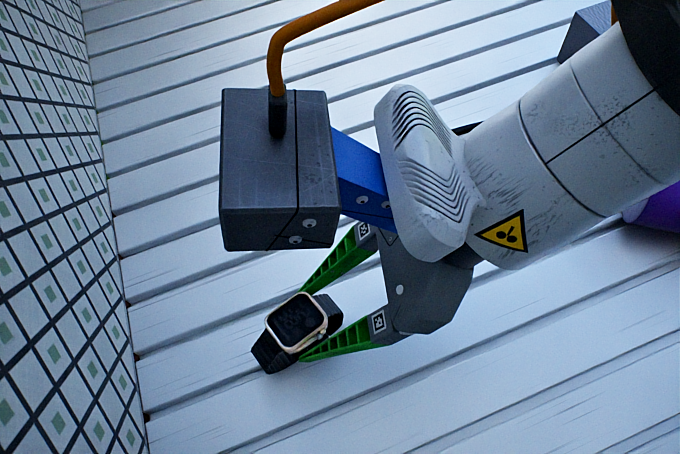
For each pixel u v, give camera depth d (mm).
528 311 416
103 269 426
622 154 176
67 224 388
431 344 407
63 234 374
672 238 441
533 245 215
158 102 581
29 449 247
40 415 265
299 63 599
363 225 326
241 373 407
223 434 381
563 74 192
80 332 343
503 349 401
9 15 430
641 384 379
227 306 438
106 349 373
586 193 190
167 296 447
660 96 160
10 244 298
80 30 646
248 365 409
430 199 186
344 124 541
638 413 368
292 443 374
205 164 525
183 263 464
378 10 642
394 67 583
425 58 587
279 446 374
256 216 172
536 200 199
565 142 185
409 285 264
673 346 392
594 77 177
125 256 484
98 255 426
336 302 432
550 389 393
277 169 181
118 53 634
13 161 340
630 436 361
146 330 431
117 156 541
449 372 394
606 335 400
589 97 178
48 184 381
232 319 441
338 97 569
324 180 181
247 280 450
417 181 192
